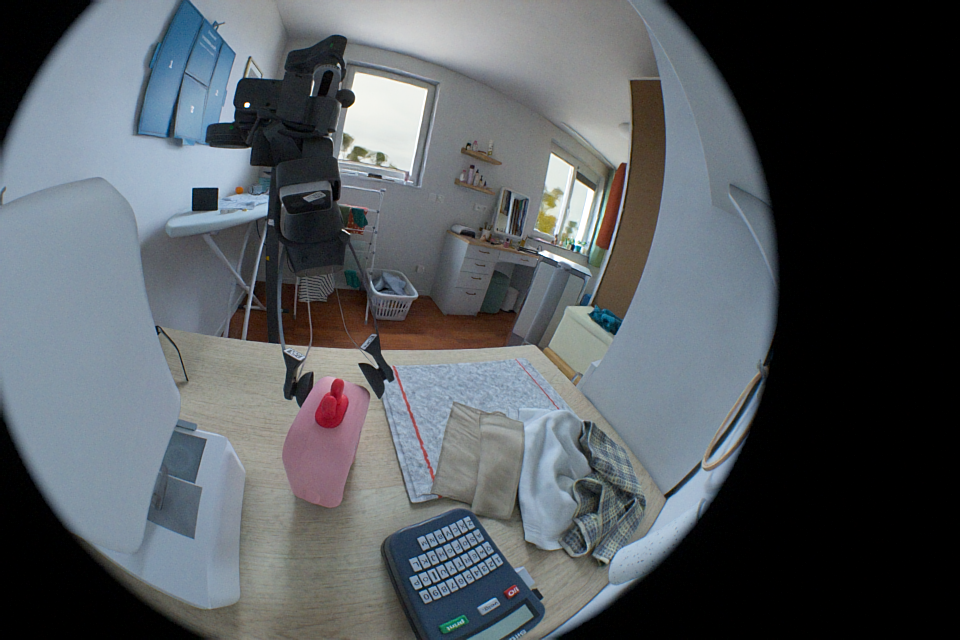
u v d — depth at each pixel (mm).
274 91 189
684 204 168
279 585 76
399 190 2158
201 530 73
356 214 1789
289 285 2290
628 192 877
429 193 2200
